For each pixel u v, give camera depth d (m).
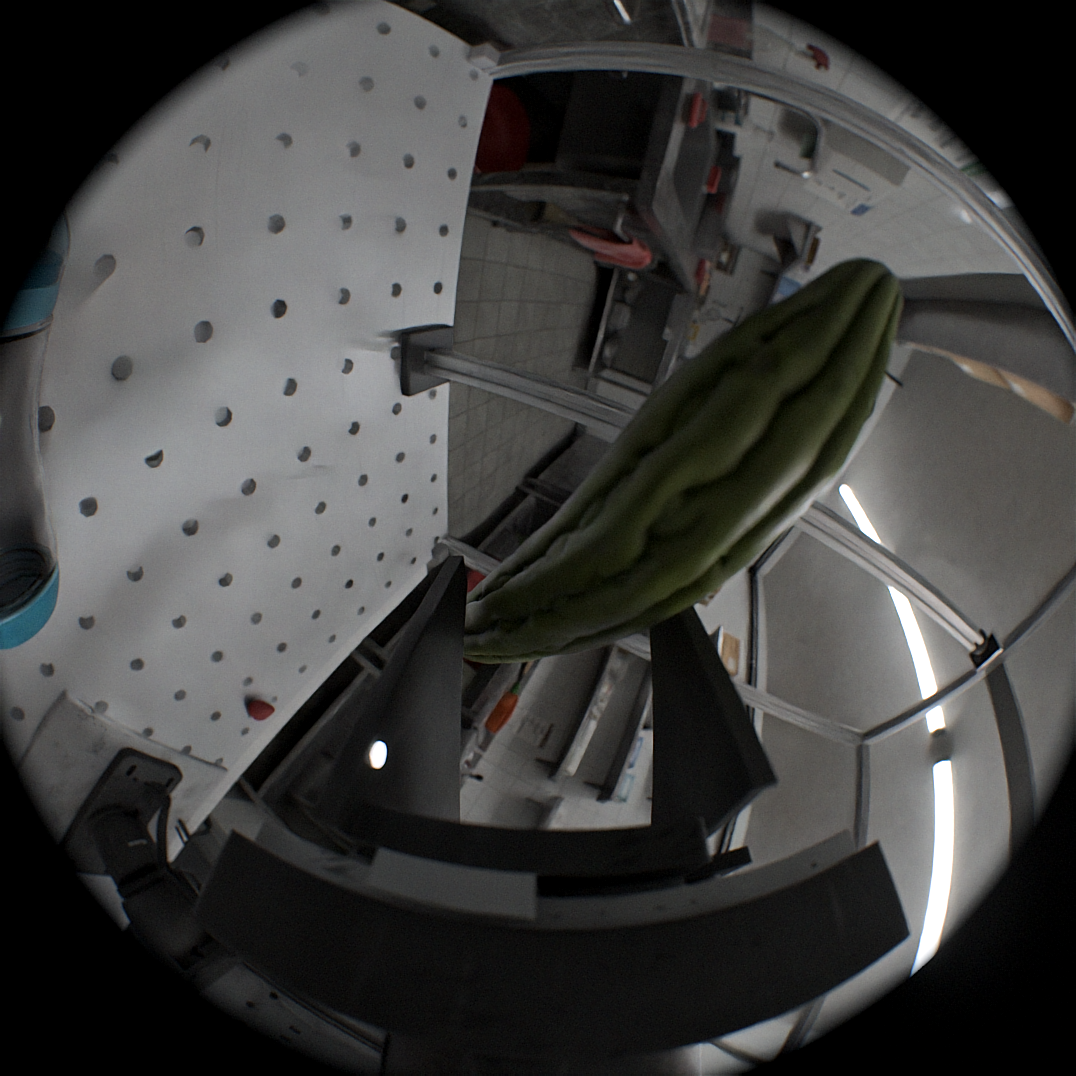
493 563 0.457
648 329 2.826
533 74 0.400
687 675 0.061
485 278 1.259
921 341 0.794
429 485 0.382
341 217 0.129
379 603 0.385
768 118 0.313
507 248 1.247
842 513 2.416
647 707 2.043
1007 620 0.440
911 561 1.328
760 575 3.753
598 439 3.724
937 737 0.617
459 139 0.136
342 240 0.136
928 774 0.548
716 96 0.290
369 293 0.181
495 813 1.608
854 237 0.729
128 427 0.075
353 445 0.247
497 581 0.087
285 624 0.243
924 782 0.542
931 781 0.505
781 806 1.420
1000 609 0.503
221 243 0.073
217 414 0.133
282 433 0.178
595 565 0.054
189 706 0.146
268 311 0.124
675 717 0.065
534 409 2.543
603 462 0.054
